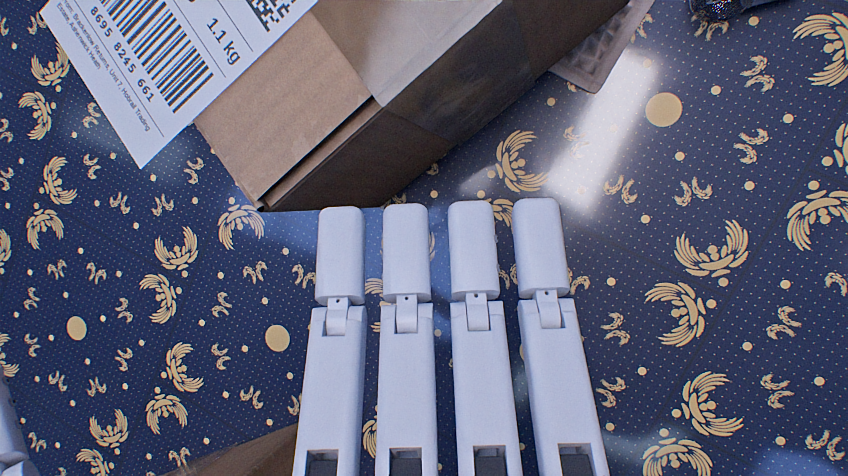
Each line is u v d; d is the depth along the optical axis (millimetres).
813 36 232
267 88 169
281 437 284
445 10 151
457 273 151
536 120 265
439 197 281
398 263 152
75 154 341
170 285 329
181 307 328
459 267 151
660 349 257
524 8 165
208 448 330
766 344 245
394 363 138
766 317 245
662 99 249
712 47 242
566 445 126
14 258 360
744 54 239
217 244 318
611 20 250
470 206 157
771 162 240
